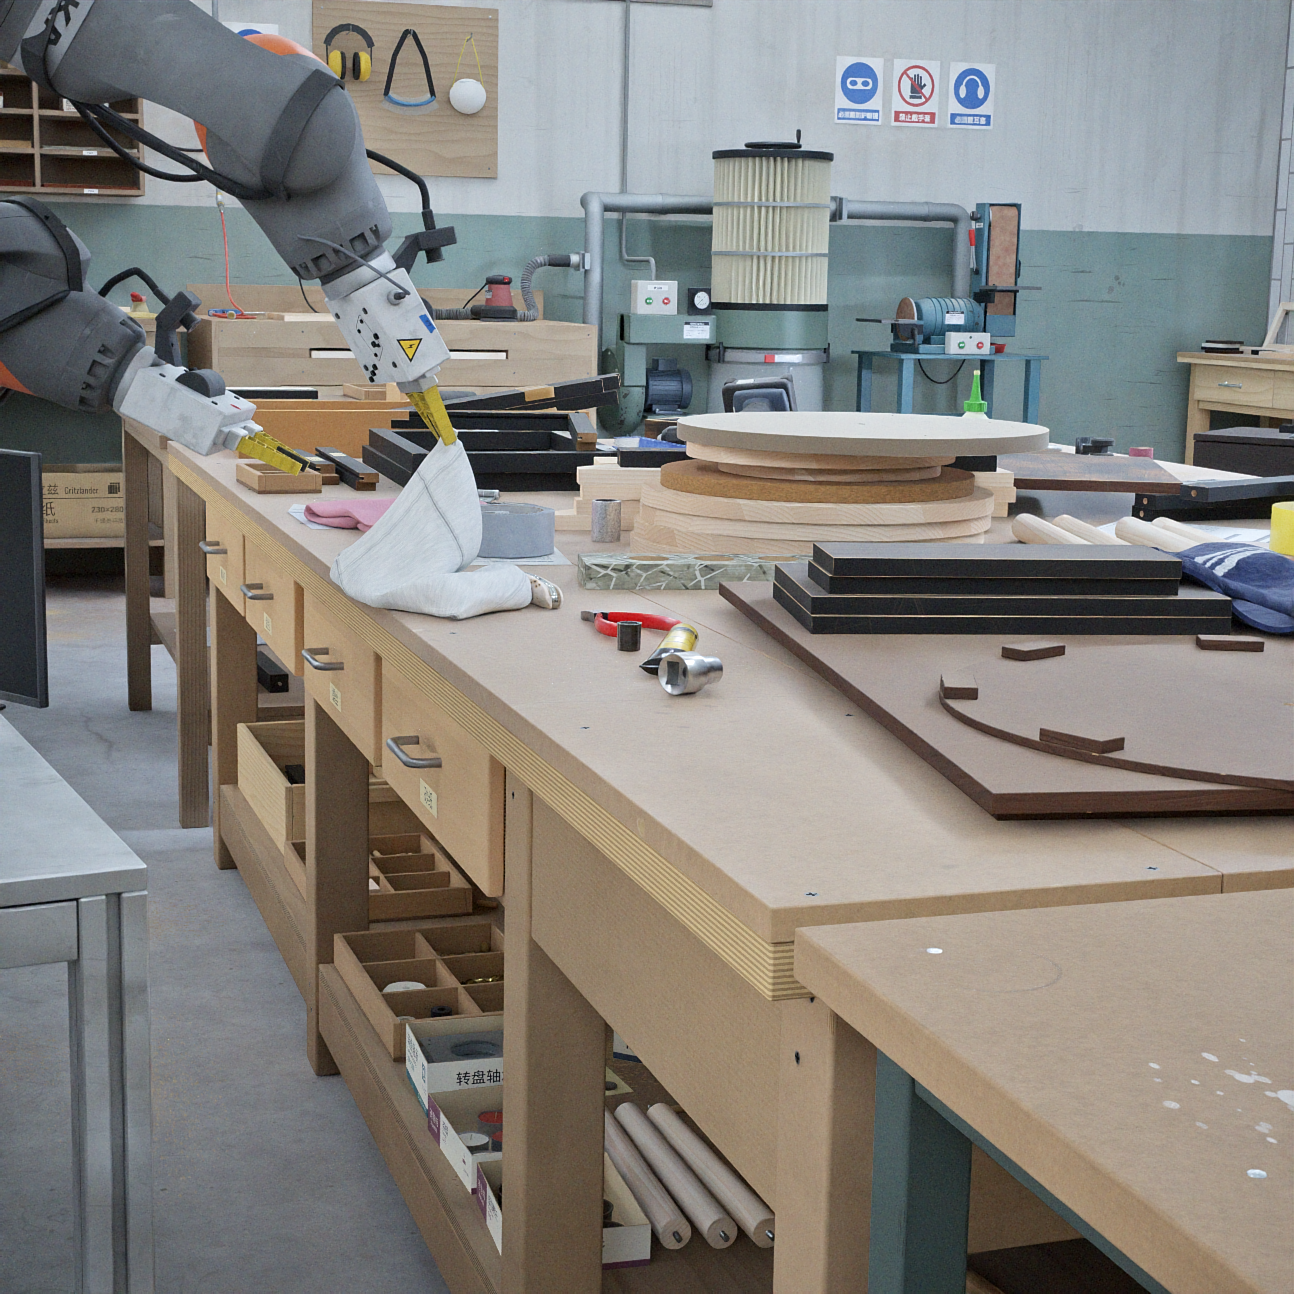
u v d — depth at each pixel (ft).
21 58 5.685
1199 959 3.156
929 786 4.192
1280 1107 2.597
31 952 4.069
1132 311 26.587
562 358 22.128
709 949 4.270
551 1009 5.650
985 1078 2.680
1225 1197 2.339
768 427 7.363
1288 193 26.681
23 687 15.329
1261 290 27.102
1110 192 26.218
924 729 4.341
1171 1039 2.821
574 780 4.397
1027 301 26.120
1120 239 26.368
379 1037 8.017
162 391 6.231
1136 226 26.406
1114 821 3.957
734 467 7.448
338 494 9.330
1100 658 5.085
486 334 21.838
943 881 3.535
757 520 7.075
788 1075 3.851
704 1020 4.314
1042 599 5.505
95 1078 4.159
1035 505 9.453
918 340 24.185
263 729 11.814
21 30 5.617
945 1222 3.196
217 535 11.180
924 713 4.500
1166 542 7.519
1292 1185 2.374
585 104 24.018
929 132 25.353
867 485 7.133
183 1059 9.144
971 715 4.391
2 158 22.204
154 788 13.834
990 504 7.427
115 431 23.032
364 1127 8.459
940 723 4.403
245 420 6.537
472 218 23.839
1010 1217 3.853
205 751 12.819
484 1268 6.224
